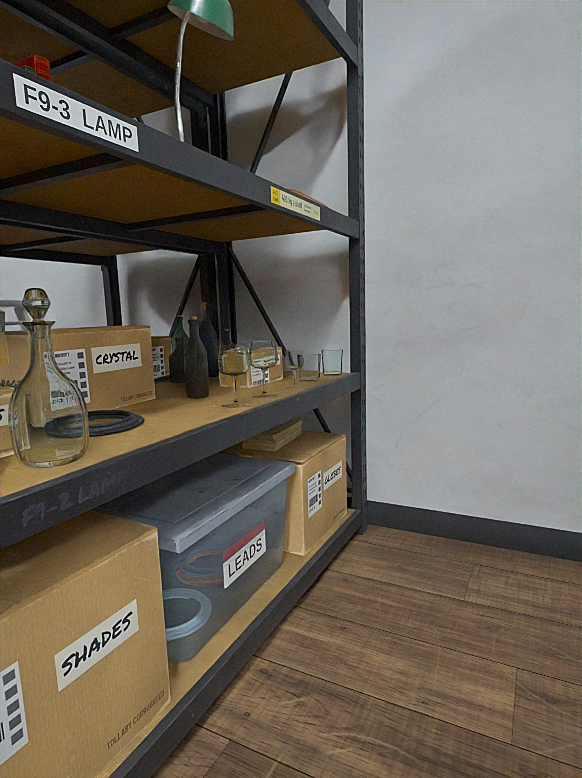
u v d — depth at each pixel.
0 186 0.988
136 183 1.048
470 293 1.626
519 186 1.513
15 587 0.700
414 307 1.719
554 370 1.547
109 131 0.706
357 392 1.755
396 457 1.836
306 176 1.828
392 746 0.942
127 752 0.834
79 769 0.762
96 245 1.894
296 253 1.896
